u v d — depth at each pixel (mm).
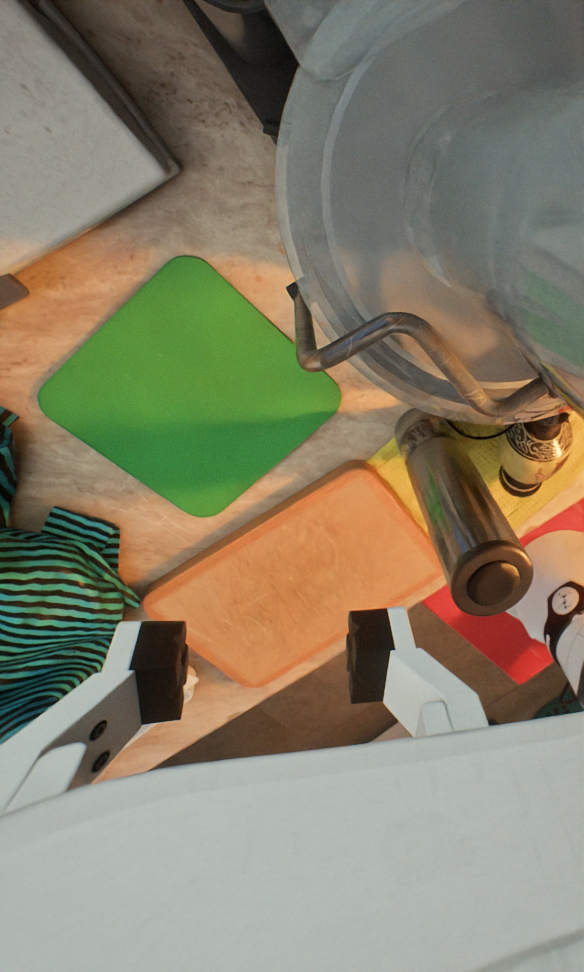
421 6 192
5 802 96
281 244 422
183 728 595
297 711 1856
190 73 360
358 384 487
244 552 503
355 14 185
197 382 443
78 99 297
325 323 457
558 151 132
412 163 244
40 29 288
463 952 80
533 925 84
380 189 235
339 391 480
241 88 360
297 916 80
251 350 445
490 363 267
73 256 384
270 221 413
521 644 906
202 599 512
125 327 410
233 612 528
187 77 361
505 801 101
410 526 544
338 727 1946
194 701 583
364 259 232
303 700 1842
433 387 266
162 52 352
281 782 96
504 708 2171
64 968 77
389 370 245
